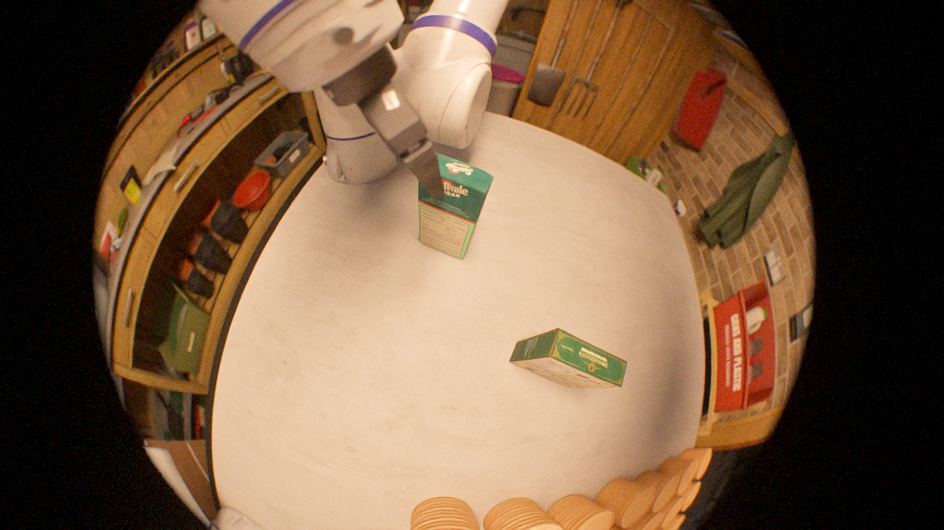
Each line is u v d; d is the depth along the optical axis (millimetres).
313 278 349
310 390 264
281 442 206
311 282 345
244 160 1073
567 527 128
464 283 383
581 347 223
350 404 268
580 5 524
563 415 292
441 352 326
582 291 405
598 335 365
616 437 266
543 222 471
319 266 360
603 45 672
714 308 404
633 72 757
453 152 542
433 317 350
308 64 69
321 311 326
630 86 855
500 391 307
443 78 239
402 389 292
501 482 231
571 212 502
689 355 355
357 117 314
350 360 300
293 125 1456
